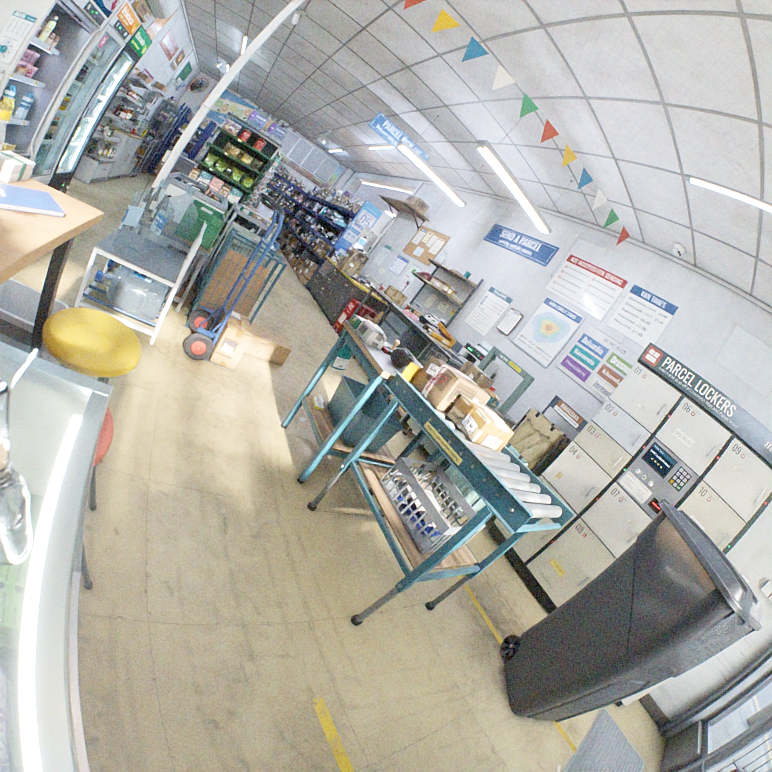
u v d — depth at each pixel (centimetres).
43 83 111.9
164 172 211.1
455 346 420.5
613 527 192.8
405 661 116.0
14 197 39.8
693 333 225.4
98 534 83.4
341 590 134.1
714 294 215.6
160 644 69.5
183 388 178.7
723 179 130.1
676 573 91.9
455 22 143.3
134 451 122.0
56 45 100.6
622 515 191.4
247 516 138.0
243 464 164.1
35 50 92.3
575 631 117.6
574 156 215.1
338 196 696.7
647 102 129.4
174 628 76.9
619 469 204.4
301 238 773.6
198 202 234.6
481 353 351.9
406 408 146.1
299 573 129.1
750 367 180.7
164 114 536.1
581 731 108.7
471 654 136.9
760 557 133.5
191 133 202.9
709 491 153.0
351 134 591.3
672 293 247.3
